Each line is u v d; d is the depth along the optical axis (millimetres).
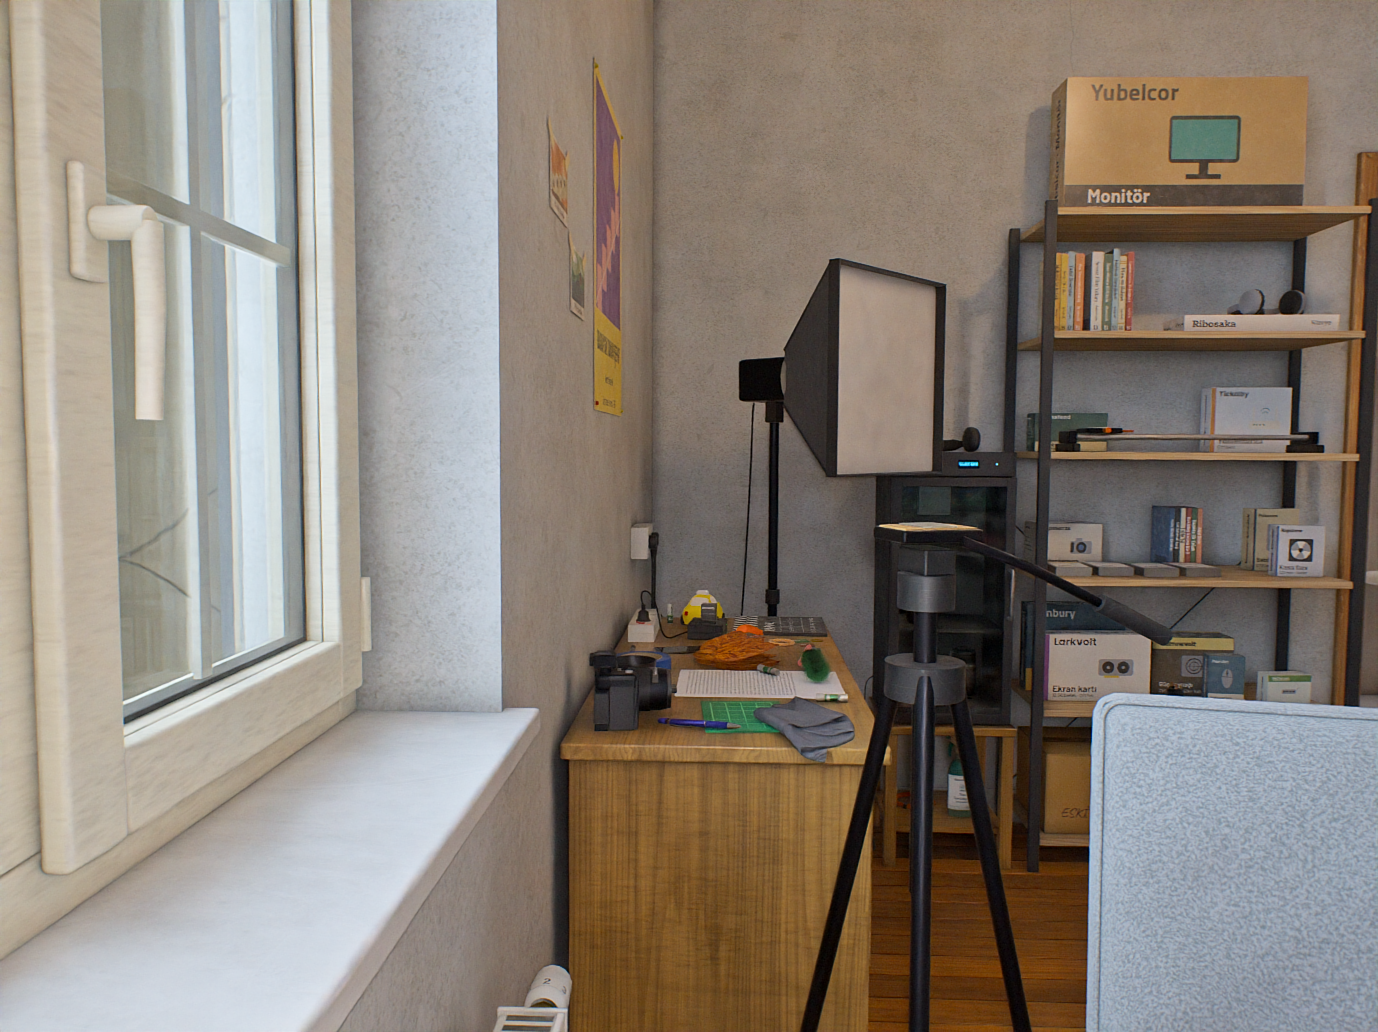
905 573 1144
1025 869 2977
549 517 1449
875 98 3221
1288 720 1015
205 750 780
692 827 1495
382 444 1138
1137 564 3031
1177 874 1028
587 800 1499
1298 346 3061
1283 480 3229
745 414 3305
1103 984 1051
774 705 1678
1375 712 999
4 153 591
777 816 1488
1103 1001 1051
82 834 632
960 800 3058
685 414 3314
